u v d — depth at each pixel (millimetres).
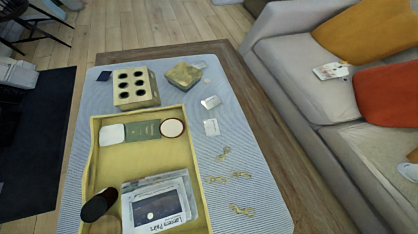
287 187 825
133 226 361
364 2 725
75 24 1628
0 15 1004
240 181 471
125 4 1869
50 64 1304
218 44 1474
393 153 576
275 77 928
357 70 808
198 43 1477
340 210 778
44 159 883
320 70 749
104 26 1614
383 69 653
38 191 798
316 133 768
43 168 857
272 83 988
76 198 441
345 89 738
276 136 981
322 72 743
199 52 1410
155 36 1534
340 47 817
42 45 1435
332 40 842
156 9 1815
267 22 864
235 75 1255
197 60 758
